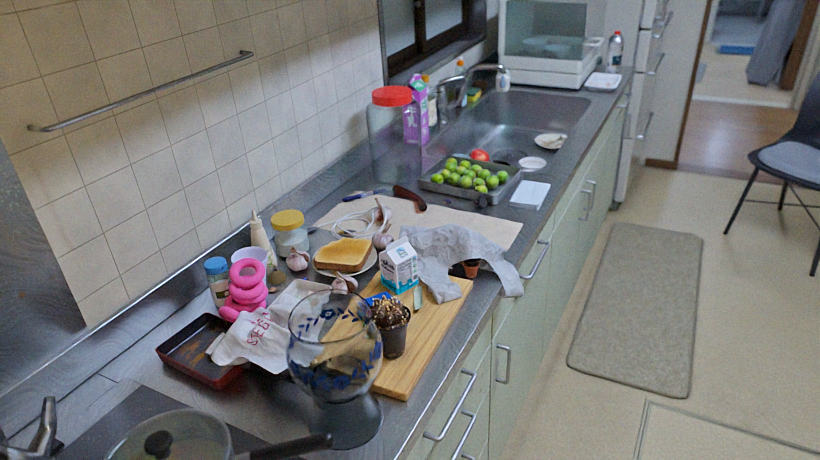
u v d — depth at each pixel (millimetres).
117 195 1080
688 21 3169
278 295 1286
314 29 1504
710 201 3238
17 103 890
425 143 2007
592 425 1955
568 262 2168
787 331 2300
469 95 2353
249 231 1416
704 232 2964
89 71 983
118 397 1036
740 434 1893
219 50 1231
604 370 2159
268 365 1000
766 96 4676
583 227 2334
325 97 1609
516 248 1400
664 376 2118
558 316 2216
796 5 4525
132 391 1047
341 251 1350
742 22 6978
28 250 951
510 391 1680
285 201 1521
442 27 2395
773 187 3341
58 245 996
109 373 1099
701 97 4729
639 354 2224
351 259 1318
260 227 1308
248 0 1276
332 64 1607
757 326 2335
